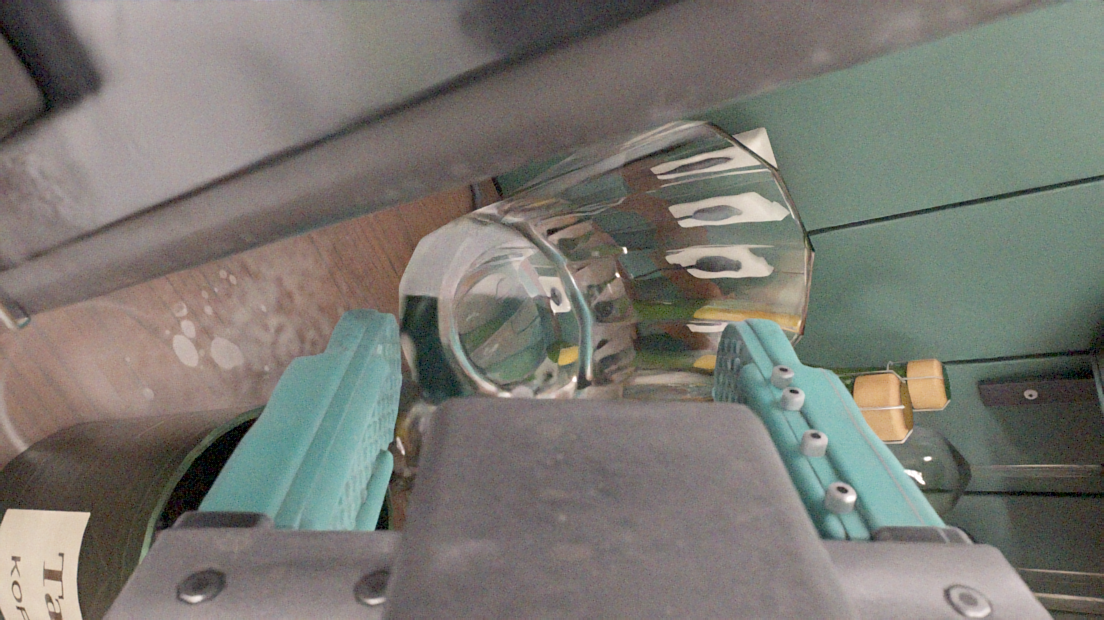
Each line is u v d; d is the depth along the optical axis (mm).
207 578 76
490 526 53
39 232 82
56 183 75
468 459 60
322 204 66
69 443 311
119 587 232
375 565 78
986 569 81
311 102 54
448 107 54
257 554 79
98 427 321
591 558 51
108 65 62
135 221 79
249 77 56
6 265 89
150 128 64
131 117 64
